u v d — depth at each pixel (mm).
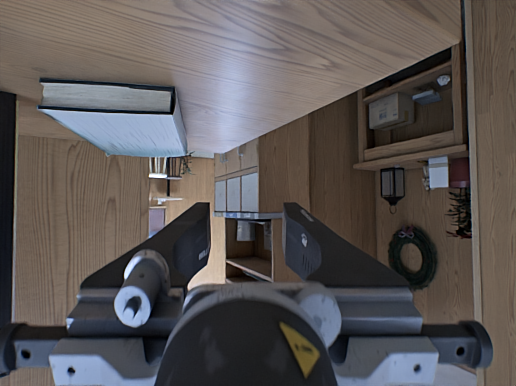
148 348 98
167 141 382
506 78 1129
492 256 1164
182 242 145
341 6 175
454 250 2018
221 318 71
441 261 2095
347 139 2478
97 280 110
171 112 299
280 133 1939
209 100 326
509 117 1119
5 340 96
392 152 1981
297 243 160
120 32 198
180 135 366
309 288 86
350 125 2502
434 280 2138
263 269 2166
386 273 116
